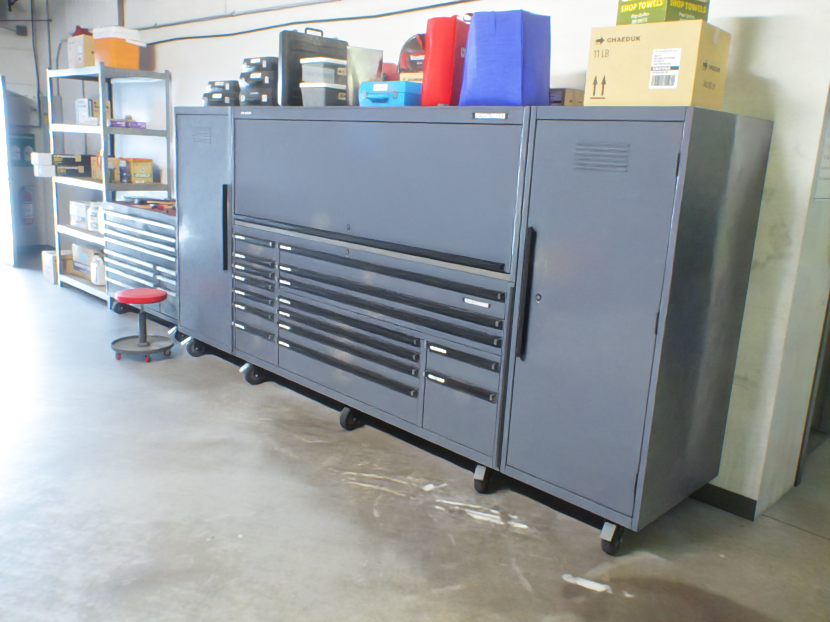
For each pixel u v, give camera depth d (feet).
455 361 10.715
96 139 25.121
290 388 15.020
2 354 16.201
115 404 13.603
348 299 12.156
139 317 16.386
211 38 19.165
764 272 9.956
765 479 10.488
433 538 9.535
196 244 15.782
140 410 13.377
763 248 9.928
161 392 14.370
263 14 17.411
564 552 9.373
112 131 19.913
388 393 11.865
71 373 15.194
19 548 8.789
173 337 18.322
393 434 12.914
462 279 10.414
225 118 14.366
